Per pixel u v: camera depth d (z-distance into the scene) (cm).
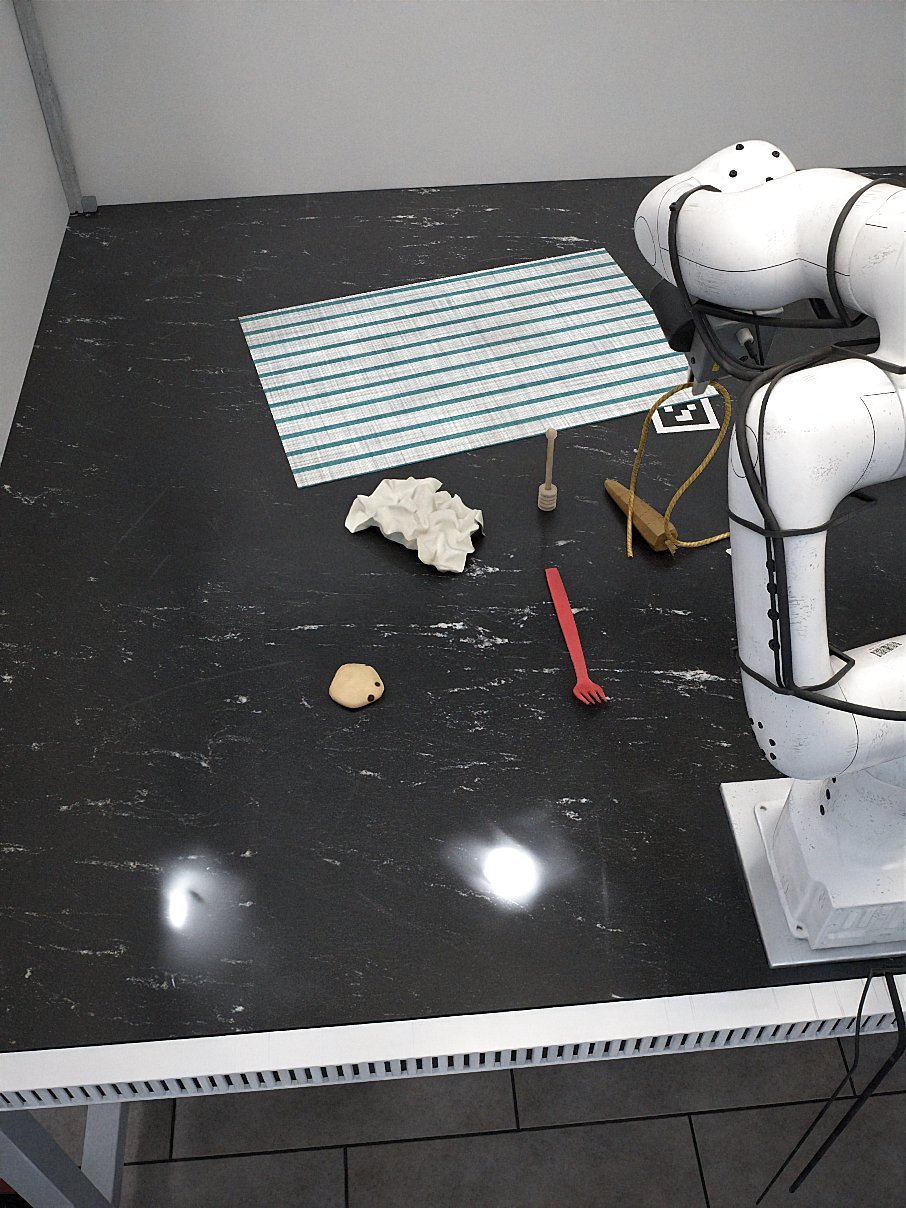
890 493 129.6
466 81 165.1
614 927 94.7
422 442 136.0
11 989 91.5
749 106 171.5
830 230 71.3
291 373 145.2
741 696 110.6
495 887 97.3
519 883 97.5
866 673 75.3
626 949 93.4
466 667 113.3
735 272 75.6
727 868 98.2
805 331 150.7
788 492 67.3
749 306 78.0
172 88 162.2
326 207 173.1
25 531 126.7
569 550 124.0
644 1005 90.6
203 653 114.8
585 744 107.0
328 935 94.5
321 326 152.0
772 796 102.0
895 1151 162.5
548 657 114.1
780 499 67.7
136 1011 90.2
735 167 82.8
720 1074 170.2
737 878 97.6
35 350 149.4
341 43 159.6
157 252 165.1
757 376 69.7
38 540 125.8
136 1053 88.3
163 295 157.6
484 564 122.7
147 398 142.4
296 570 122.3
